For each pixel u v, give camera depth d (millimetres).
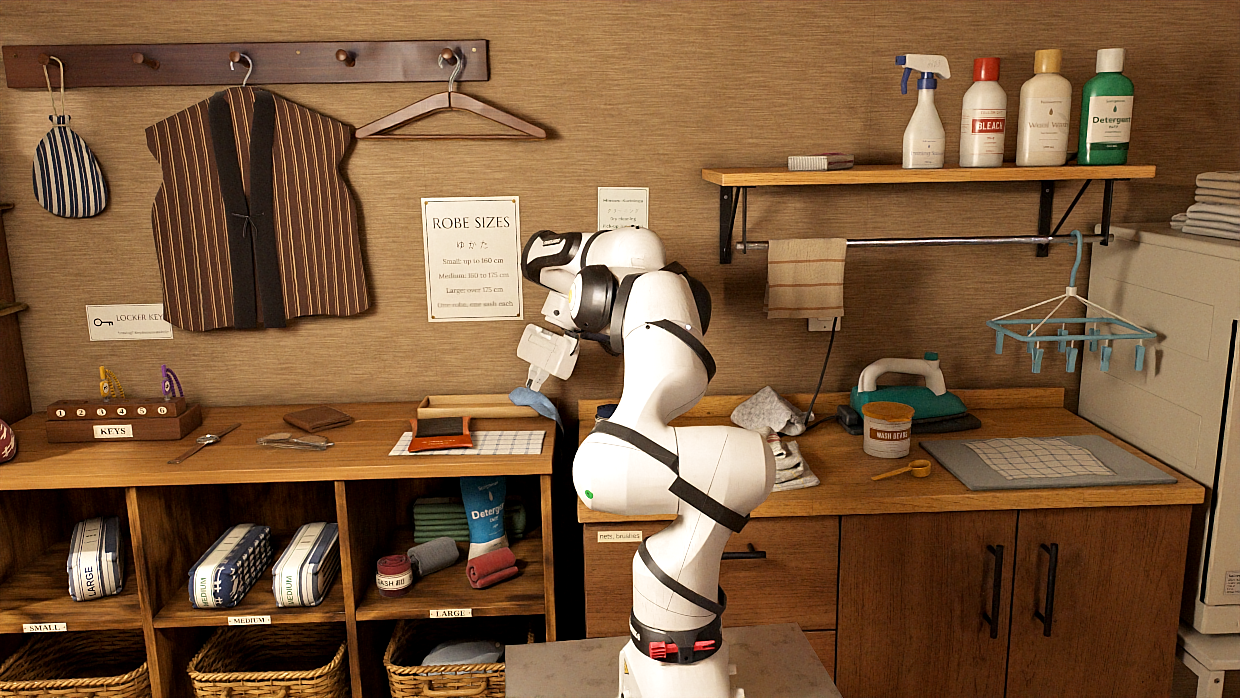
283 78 1876
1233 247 1578
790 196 1981
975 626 1662
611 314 1380
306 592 1698
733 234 1993
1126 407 1895
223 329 1992
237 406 2012
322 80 1879
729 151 1957
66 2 1848
